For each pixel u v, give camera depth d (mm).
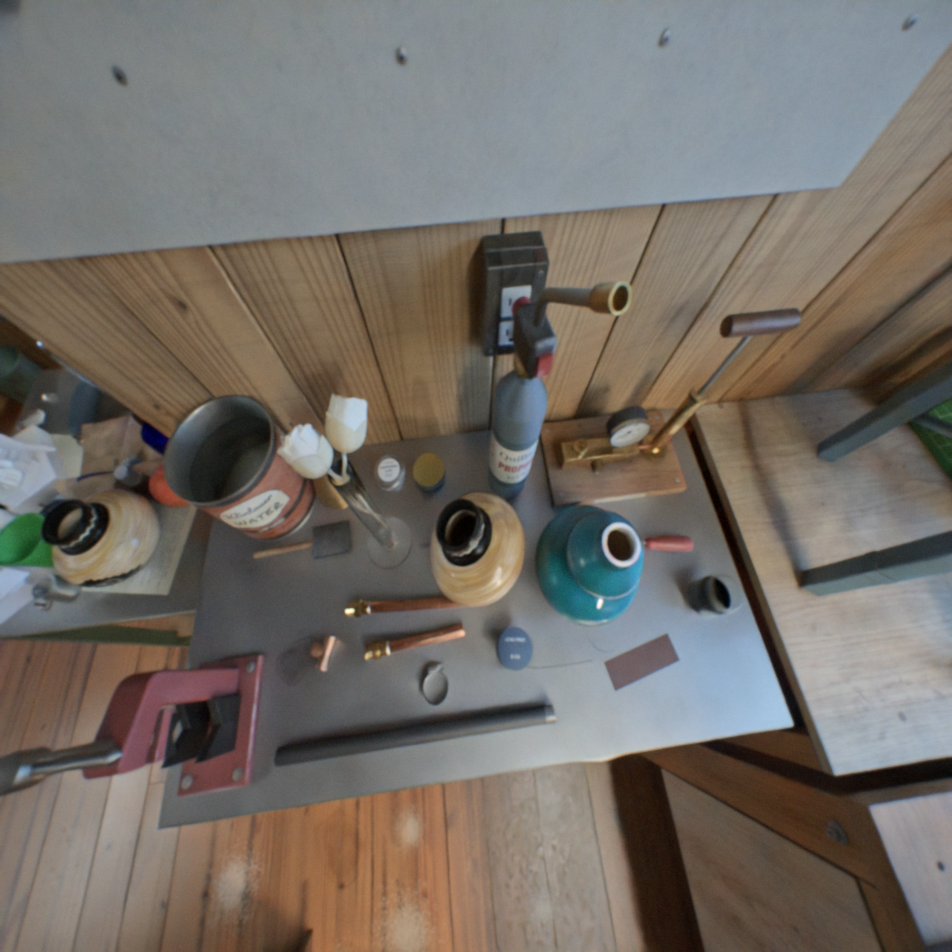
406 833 1146
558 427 670
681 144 297
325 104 250
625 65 252
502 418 442
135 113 242
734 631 556
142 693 371
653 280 449
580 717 514
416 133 270
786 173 328
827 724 510
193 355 457
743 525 619
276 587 583
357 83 243
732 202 378
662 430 597
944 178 385
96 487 675
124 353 442
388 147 275
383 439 677
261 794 482
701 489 644
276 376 506
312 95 245
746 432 687
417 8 219
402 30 225
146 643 1014
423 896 1091
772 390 703
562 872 1110
